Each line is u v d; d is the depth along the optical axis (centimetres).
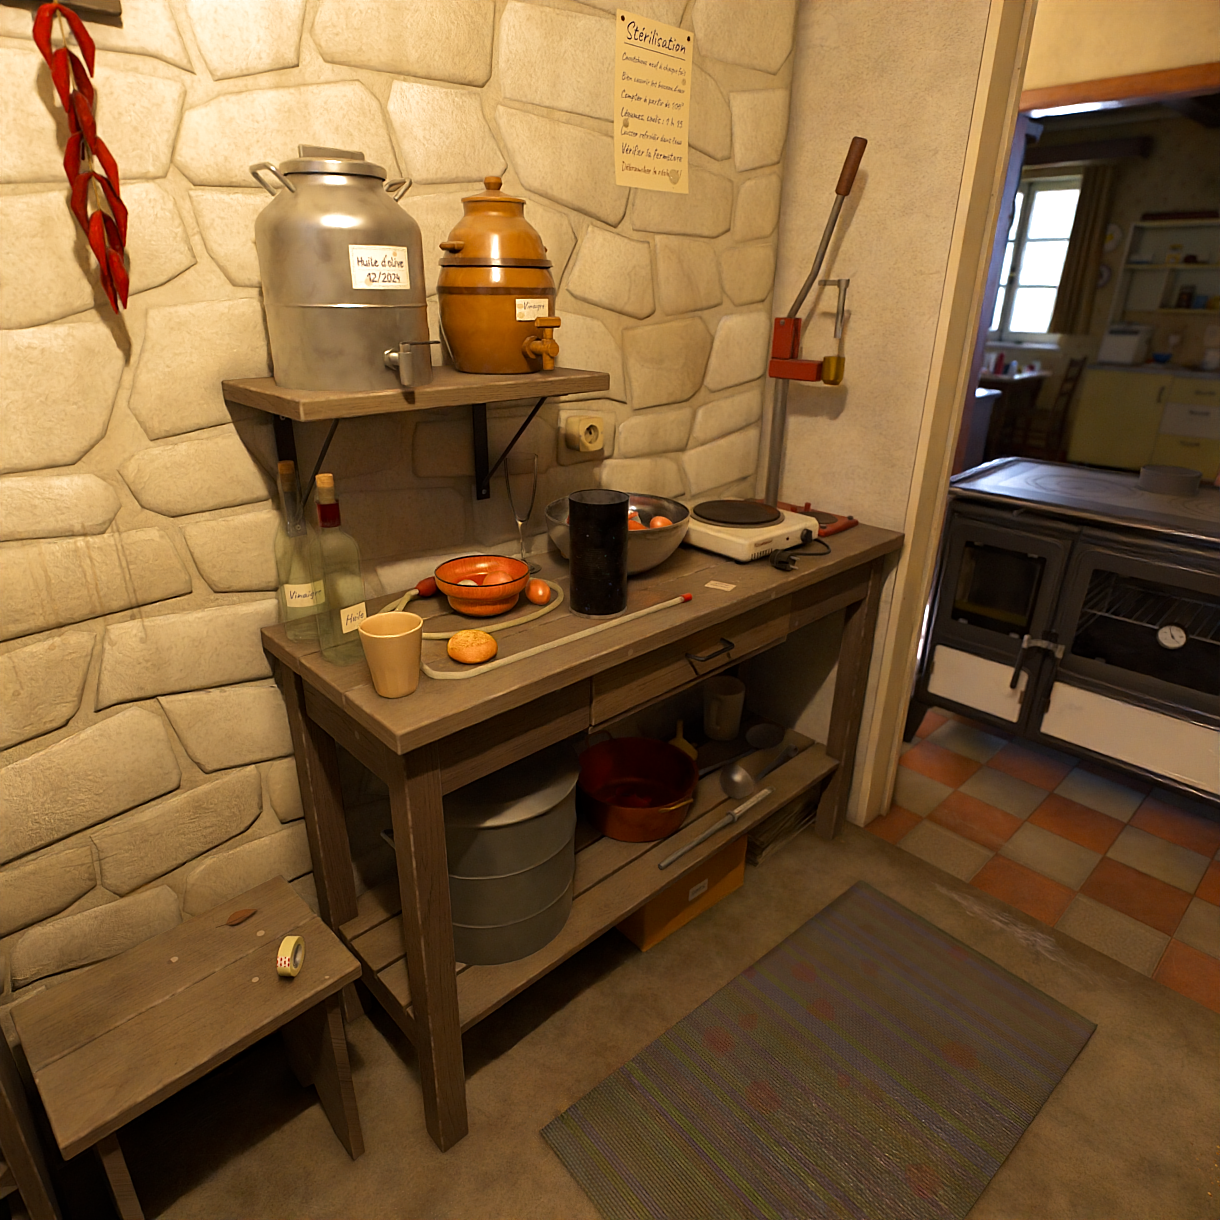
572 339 155.9
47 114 93.1
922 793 233.6
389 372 104.9
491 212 117.0
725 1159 134.3
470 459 147.7
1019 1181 132.2
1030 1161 135.3
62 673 111.3
